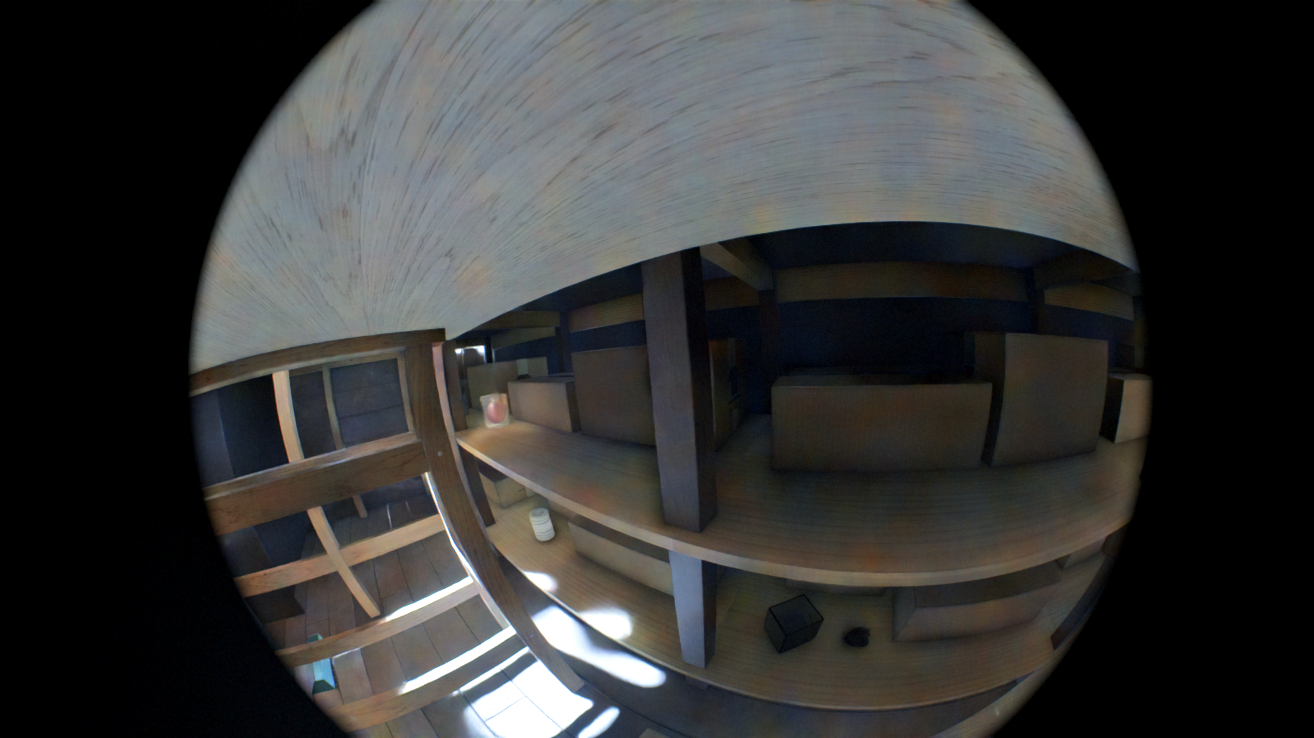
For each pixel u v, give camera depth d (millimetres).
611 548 577
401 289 130
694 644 303
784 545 222
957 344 335
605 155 68
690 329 240
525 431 692
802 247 478
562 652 417
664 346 250
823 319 646
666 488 274
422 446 275
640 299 900
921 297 490
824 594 427
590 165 72
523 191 78
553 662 310
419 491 1107
